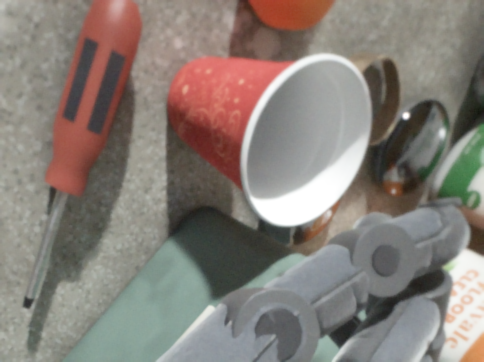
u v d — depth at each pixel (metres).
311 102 0.287
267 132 0.322
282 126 0.312
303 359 0.127
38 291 0.350
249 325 0.123
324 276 0.129
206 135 0.281
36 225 0.324
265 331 0.123
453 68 0.428
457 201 0.137
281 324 0.124
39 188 0.312
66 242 0.340
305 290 0.128
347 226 0.470
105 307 0.385
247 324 0.123
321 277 0.129
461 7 0.398
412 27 0.385
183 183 0.360
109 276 0.371
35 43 0.270
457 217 0.135
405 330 0.138
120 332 0.359
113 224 0.350
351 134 0.277
